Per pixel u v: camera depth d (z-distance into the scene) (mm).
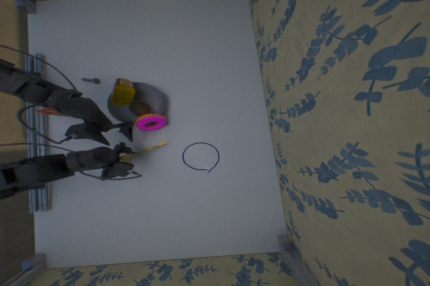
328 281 318
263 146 523
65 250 499
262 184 512
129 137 437
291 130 385
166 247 498
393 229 181
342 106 228
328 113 257
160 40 558
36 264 474
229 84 542
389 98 168
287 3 331
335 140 250
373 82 182
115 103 462
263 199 508
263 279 402
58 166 279
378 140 185
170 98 539
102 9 570
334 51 229
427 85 138
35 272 471
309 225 361
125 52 555
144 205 509
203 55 552
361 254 230
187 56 552
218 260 476
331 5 224
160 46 556
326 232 303
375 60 176
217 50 553
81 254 498
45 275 469
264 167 517
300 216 398
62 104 277
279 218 503
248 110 534
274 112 473
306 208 364
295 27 314
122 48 556
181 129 530
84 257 497
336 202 266
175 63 550
